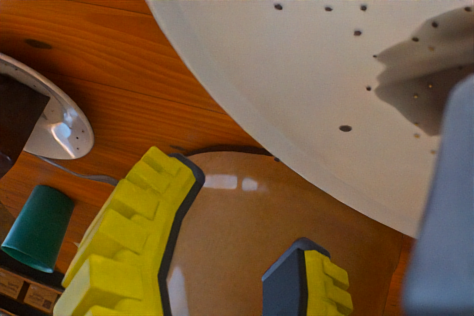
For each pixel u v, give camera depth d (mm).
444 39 146
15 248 644
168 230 145
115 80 430
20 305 5178
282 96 195
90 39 392
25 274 5107
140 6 345
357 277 420
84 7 362
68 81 453
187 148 490
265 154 441
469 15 135
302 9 156
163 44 373
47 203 680
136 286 121
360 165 217
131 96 443
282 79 187
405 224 240
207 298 392
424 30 146
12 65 422
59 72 445
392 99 176
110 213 134
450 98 51
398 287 630
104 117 488
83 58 416
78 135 497
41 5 372
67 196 700
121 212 142
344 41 162
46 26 393
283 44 171
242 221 419
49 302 4957
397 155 203
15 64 411
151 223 142
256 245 407
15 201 808
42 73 454
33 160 634
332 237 418
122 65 409
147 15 351
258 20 165
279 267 181
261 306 386
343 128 198
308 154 221
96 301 117
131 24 364
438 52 151
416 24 146
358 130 198
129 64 405
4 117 443
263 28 168
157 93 428
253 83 193
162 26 170
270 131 211
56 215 681
